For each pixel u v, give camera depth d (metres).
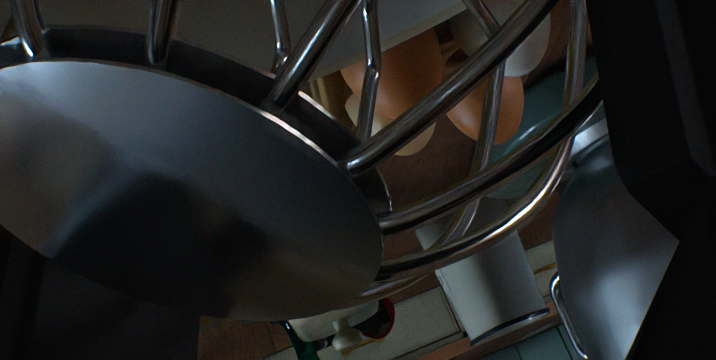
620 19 0.100
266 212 0.112
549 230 1.346
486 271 0.941
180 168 0.108
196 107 0.100
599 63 0.100
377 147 0.104
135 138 0.106
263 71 0.101
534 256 3.035
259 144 0.102
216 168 0.107
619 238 0.688
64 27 0.102
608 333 0.700
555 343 3.409
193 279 0.128
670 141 0.090
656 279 0.669
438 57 0.448
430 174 0.833
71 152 0.110
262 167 0.105
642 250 0.675
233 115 0.100
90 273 0.134
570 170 0.796
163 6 0.095
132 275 0.131
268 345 1.301
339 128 0.105
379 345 2.953
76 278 0.152
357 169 0.105
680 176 0.090
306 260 0.118
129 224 0.120
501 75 0.172
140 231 0.121
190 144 0.104
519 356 3.423
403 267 0.123
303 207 0.110
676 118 0.091
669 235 0.667
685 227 0.095
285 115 0.105
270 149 0.103
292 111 0.104
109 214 0.119
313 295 0.125
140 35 0.100
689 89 0.096
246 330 1.145
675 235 0.100
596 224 0.704
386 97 0.441
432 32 0.449
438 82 0.448
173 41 0.097
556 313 2.947
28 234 0.129
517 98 0.542
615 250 0.689
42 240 0.129
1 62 0.108
